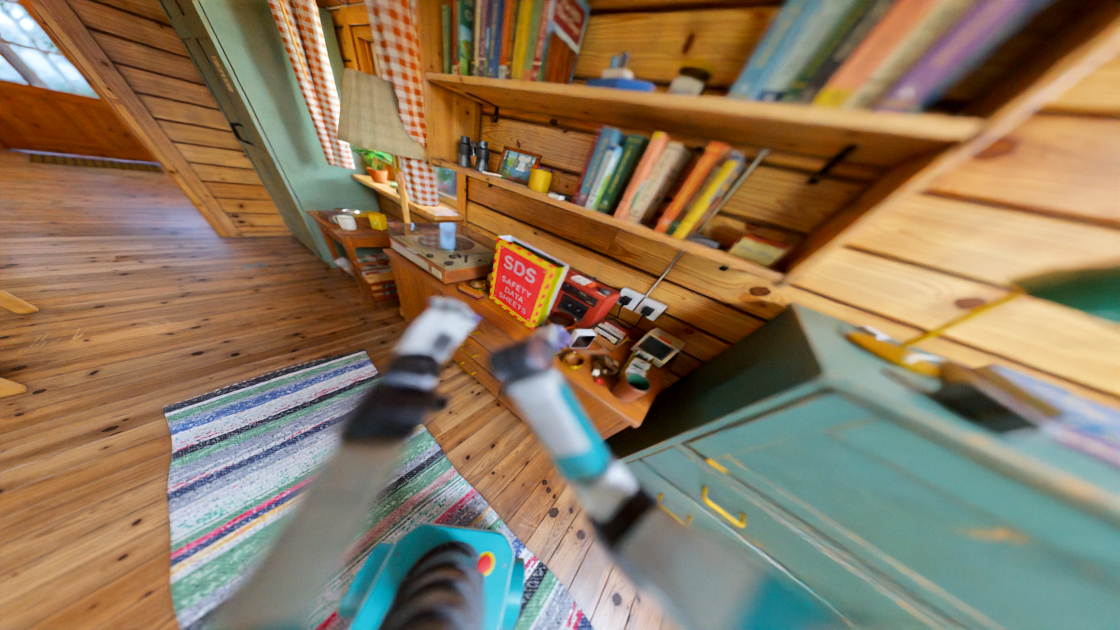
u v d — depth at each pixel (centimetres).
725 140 53.1
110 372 91.5
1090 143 33.1
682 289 75.9
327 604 59.4
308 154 136.4
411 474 85.8
